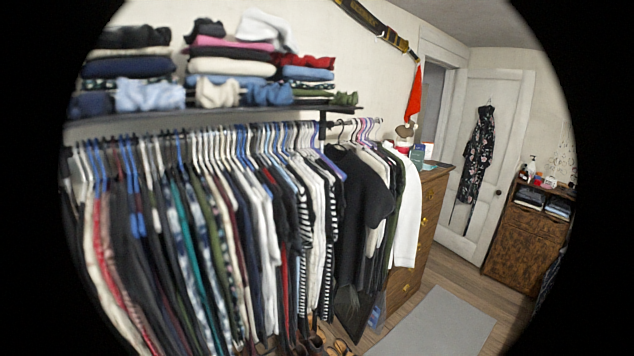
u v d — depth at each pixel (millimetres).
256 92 585
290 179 730
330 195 793
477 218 2205
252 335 752
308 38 1079
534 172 1787
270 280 656
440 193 1582
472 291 1932
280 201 646
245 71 627
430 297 1882
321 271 851
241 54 613
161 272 498
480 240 2184
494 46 2003
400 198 1064
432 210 1578
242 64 617
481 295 1878
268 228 658
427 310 1758
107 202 484
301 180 729
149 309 453
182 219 512
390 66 1512
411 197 1125
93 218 427
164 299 522
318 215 751
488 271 2049
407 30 1518
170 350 550
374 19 1248
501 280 1953
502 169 1926
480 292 1913
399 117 1748
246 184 643
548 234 1586
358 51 1299
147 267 531
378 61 1426
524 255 1766
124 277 412
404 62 1595
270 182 677
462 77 2127
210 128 664
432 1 1235
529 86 1608
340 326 1640
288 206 677
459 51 2053
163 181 560
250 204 609
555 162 1659
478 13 1281
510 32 1479
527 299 1751
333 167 854
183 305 556
